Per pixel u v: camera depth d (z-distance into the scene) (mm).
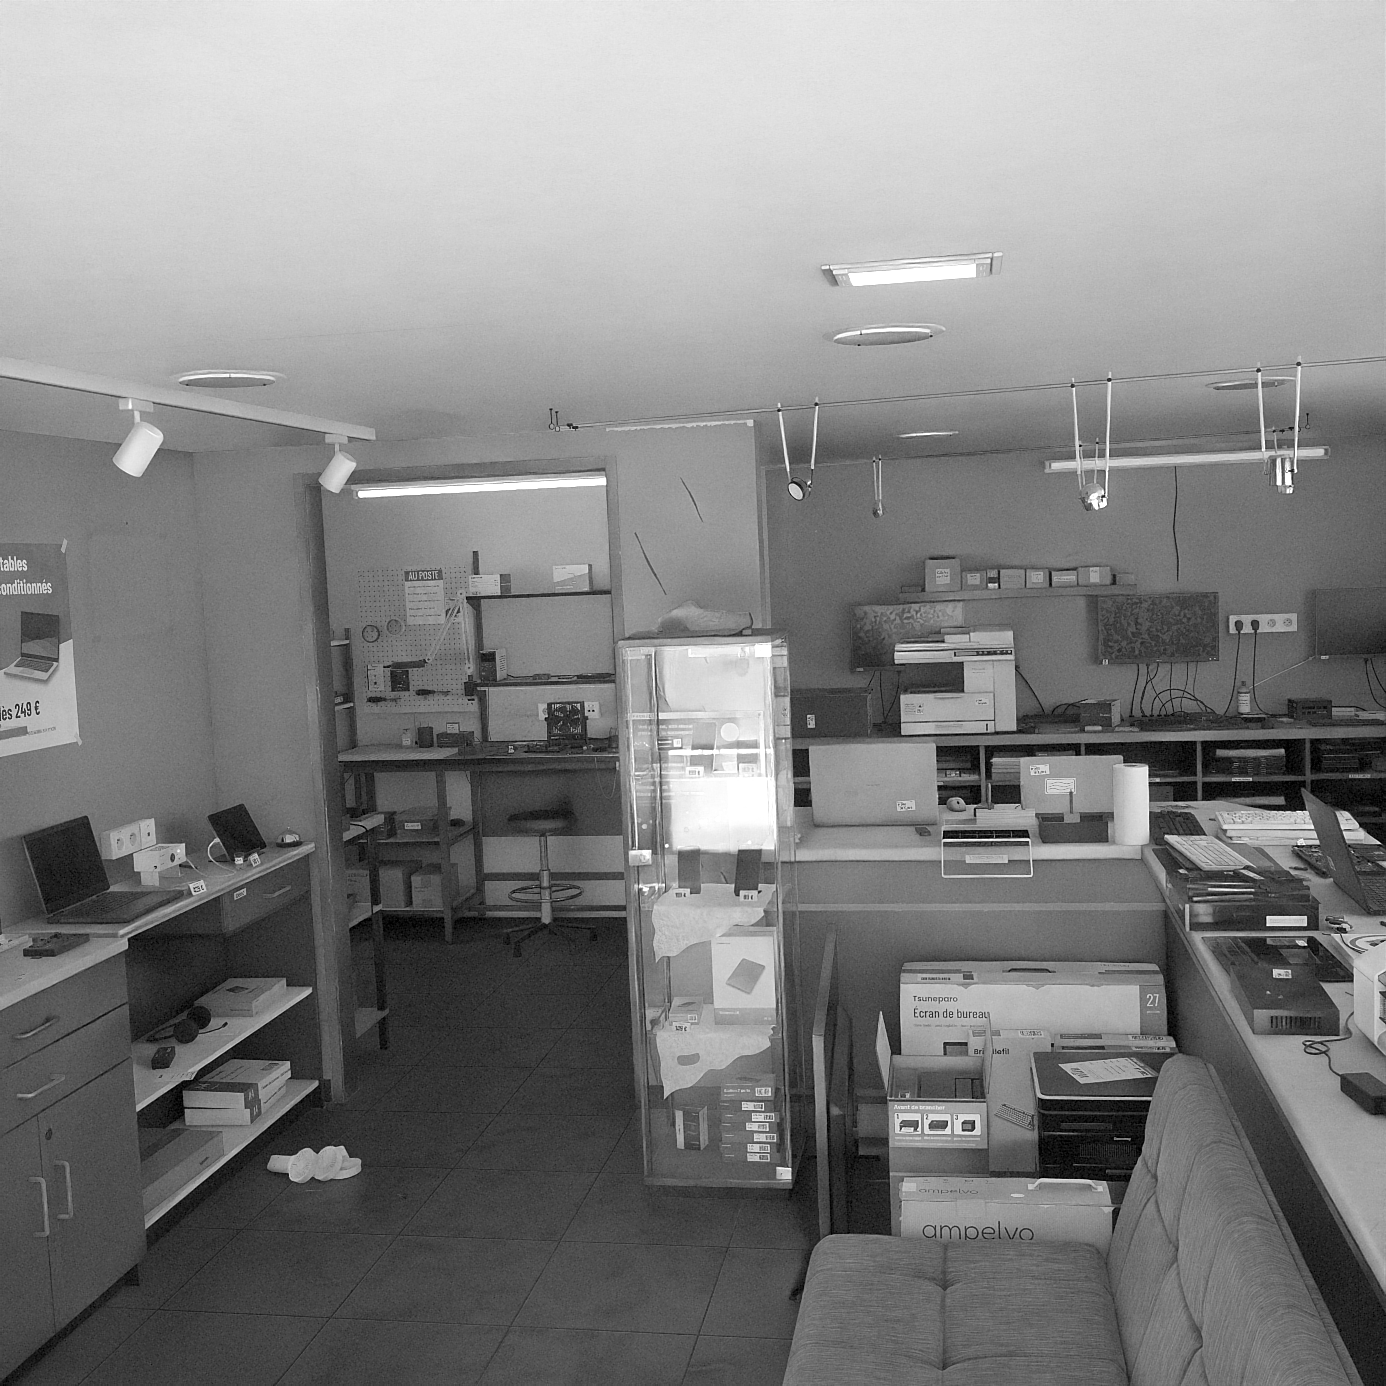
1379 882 3772
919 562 7286
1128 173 1748
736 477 4772
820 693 6981
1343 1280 2371
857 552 7332
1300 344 3431
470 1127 4908
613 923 7574
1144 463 7004
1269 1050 2637
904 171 1694
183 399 3405
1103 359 3556
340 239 1918
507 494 7599
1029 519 7181
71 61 1220
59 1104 3552
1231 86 1425
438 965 6919
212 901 4500
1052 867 4509
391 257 2042
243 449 5040
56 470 4307
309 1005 5109
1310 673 7031
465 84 1321
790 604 7410
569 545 7569
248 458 5040
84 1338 3646
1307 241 2208
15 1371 3461
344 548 7770
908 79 1361
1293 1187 2735
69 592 4354
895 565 7307
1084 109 1480
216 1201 4412
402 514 7701
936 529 7258
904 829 4846
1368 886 3736
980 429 5573
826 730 6901
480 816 7740
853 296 2518
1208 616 6989
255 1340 3602
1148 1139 2903
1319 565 6980
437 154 1542
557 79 1319
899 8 1181
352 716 7808
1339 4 1214
